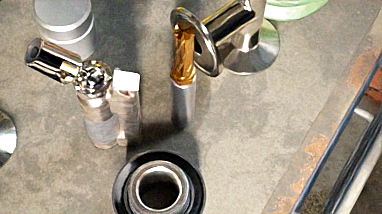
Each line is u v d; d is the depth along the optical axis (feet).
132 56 1.599
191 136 1.515
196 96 1.557
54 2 1.483
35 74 1.574
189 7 1.659
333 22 1.647
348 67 1.611
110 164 1.484
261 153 1.501
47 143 1.502
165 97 1.555
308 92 1.566
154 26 1.635
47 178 1.468
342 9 1.664
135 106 1.322
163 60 1.596
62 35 1.475
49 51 1.181
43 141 1.504
